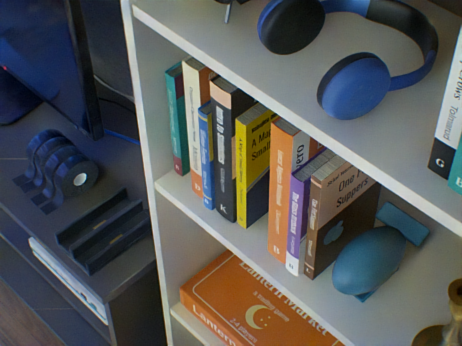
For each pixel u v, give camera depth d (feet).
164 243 4.614
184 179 4.228
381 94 2.893
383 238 3.654
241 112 3.546
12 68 5.776
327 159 3.445
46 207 5.317
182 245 4.770
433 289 3.761
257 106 3.575
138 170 5.525
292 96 3.037
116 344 5.263
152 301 5.291
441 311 3.684
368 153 2.838
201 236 4.874
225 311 4.806
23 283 6.656
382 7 3.236
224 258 5.059
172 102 3.880
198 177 4.041
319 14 3.111
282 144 3.318
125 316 5.147
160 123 3.995
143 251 5.074
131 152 5.638
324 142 2.936
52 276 5.833
